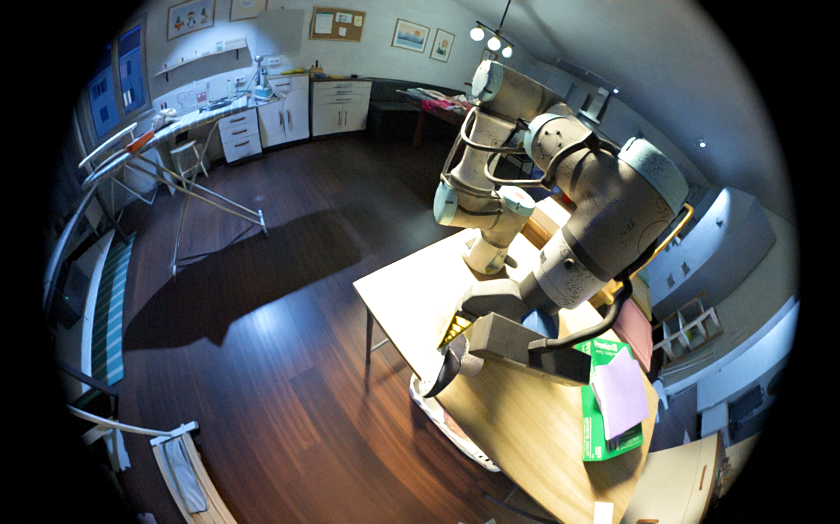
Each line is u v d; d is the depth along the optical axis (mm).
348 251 1388
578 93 3263
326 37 1551
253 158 1833
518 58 3390
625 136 2914
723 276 790
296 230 1391
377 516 517
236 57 1083
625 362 363
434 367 281
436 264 525
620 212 99
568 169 139
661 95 1138
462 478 699
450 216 401
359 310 1153
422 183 2153
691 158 1805
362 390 895
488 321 147
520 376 386
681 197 66
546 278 157
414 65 2553
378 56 2148
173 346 649
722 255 782
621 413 274
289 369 855
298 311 1051
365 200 1765
